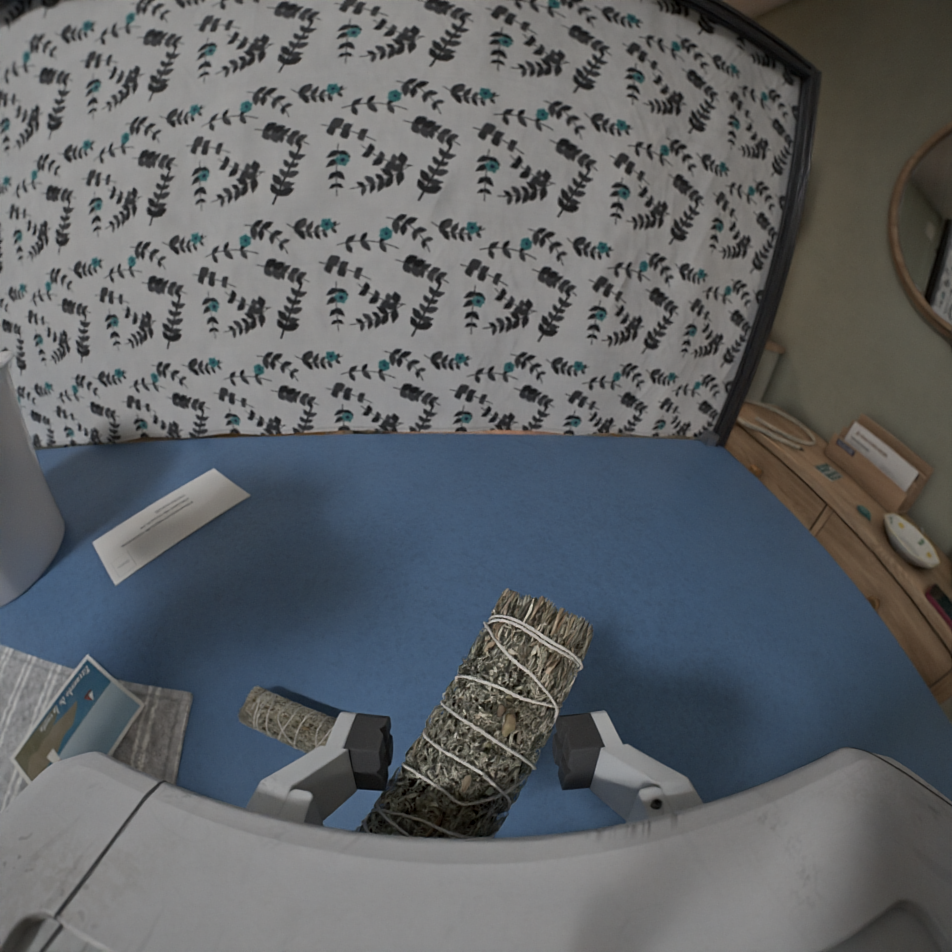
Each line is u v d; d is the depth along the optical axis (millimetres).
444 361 597
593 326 587
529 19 279
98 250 373
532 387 654
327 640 333
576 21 280
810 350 789
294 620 346
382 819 76
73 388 485
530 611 112
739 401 684
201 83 268
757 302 583
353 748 82
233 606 346
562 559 448
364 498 509
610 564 446
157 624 308
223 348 524
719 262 535
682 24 262
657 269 542
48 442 529
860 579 463
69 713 198
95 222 344
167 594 340
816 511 580
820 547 492
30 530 290
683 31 271
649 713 291
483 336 582
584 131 399
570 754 82
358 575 403
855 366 649
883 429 570
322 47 280
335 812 210
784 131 362
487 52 312
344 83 324
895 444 538
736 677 315
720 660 334
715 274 549
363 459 584
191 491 479
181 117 294
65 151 246
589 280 541
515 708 95
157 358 502
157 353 497
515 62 326
